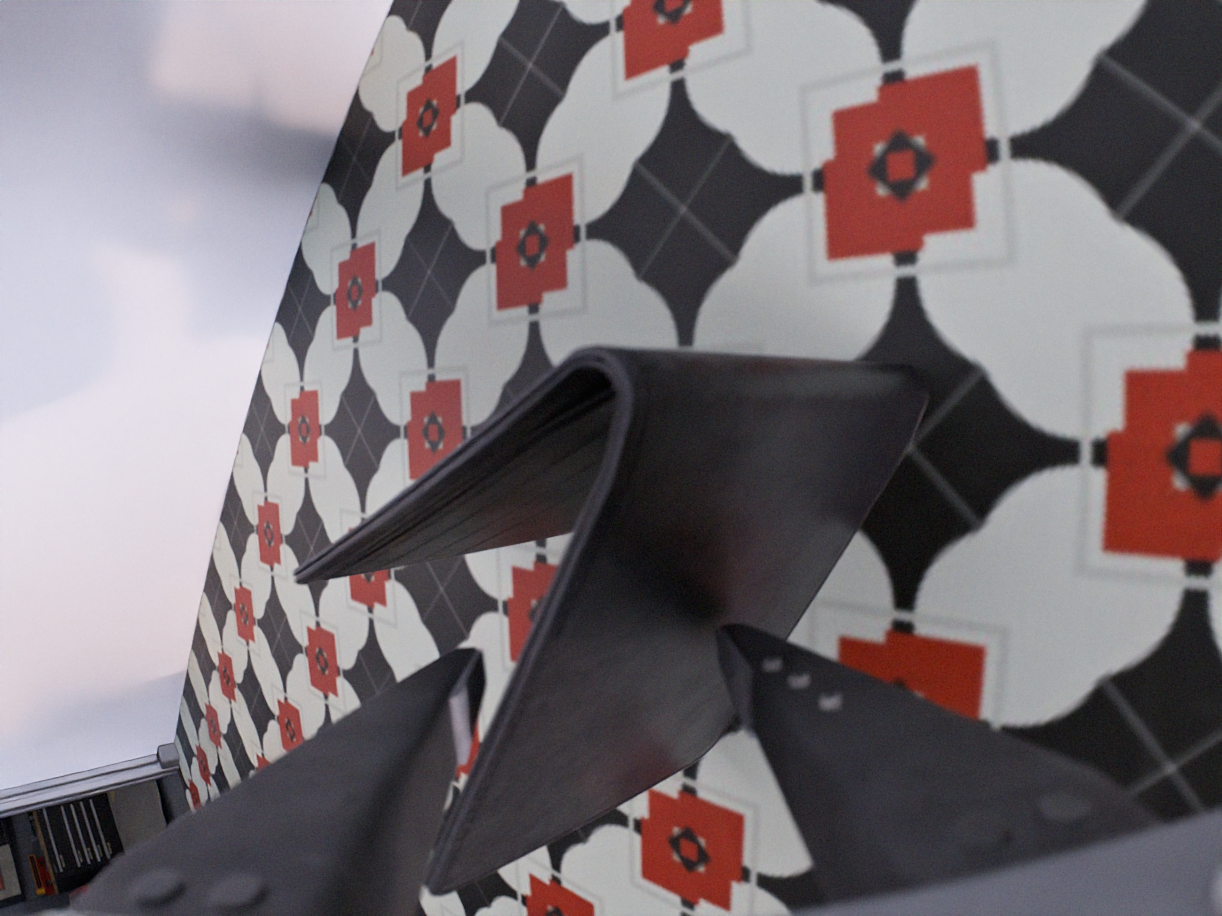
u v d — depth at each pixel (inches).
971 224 5.29
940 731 2.88
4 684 17.38
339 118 11.83
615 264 7.88
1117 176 4.48
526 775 4.71
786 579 5.70
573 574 3.58
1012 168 5.01
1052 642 5.10
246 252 12.81
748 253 6.73
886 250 5.80
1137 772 4.62
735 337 6.91
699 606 4.85
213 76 10.00
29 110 8.62
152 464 15.23
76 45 8.39
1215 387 4.18
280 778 2.96
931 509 5.73
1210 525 4.26
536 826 5.46
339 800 2.74
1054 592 5.07
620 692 4.86
